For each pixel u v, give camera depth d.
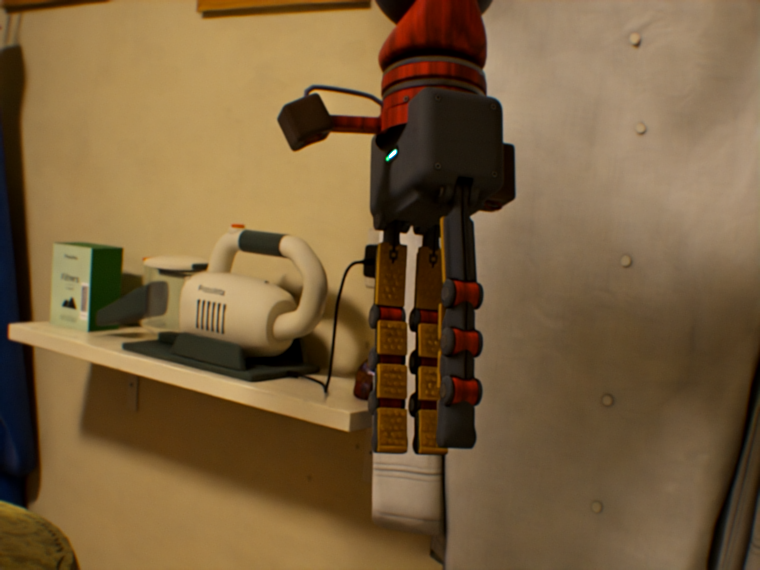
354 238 1.283
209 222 1.436
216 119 1.416
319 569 1.355
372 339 1.277
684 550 0.843
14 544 0.716
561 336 0.910
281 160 1.348
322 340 1.325
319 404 1.113
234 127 1.396
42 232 1.679
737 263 0.802
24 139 1.698
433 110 0.565
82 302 1.448
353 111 1.272
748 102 0.818
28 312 1.718
